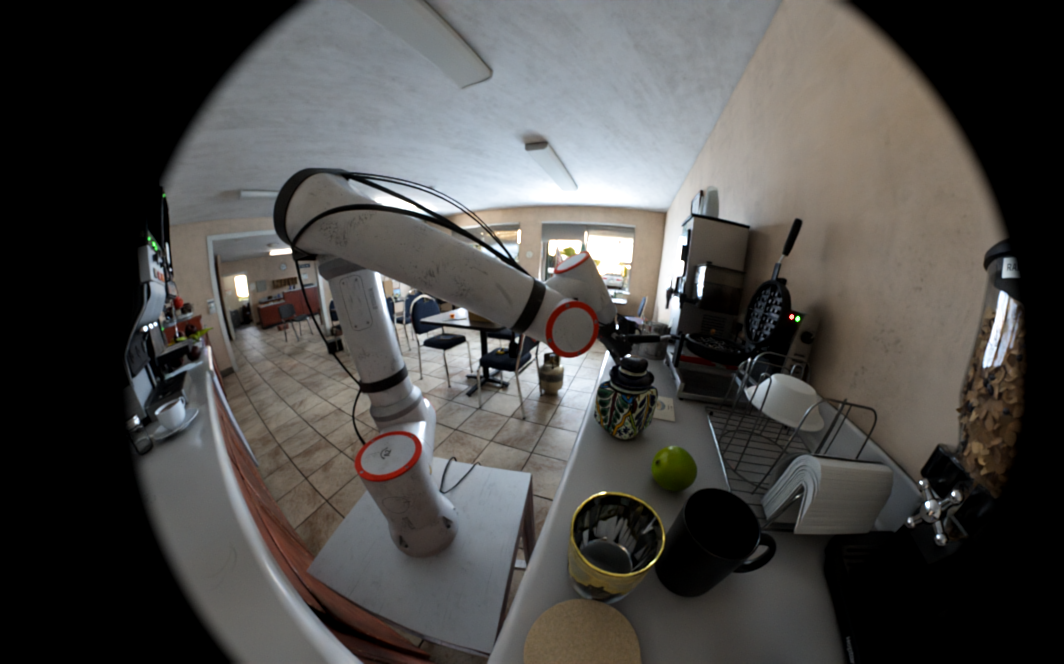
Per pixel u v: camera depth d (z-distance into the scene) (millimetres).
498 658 114
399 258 197
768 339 509
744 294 910
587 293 423
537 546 233
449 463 549
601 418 434
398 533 298
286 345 2918
